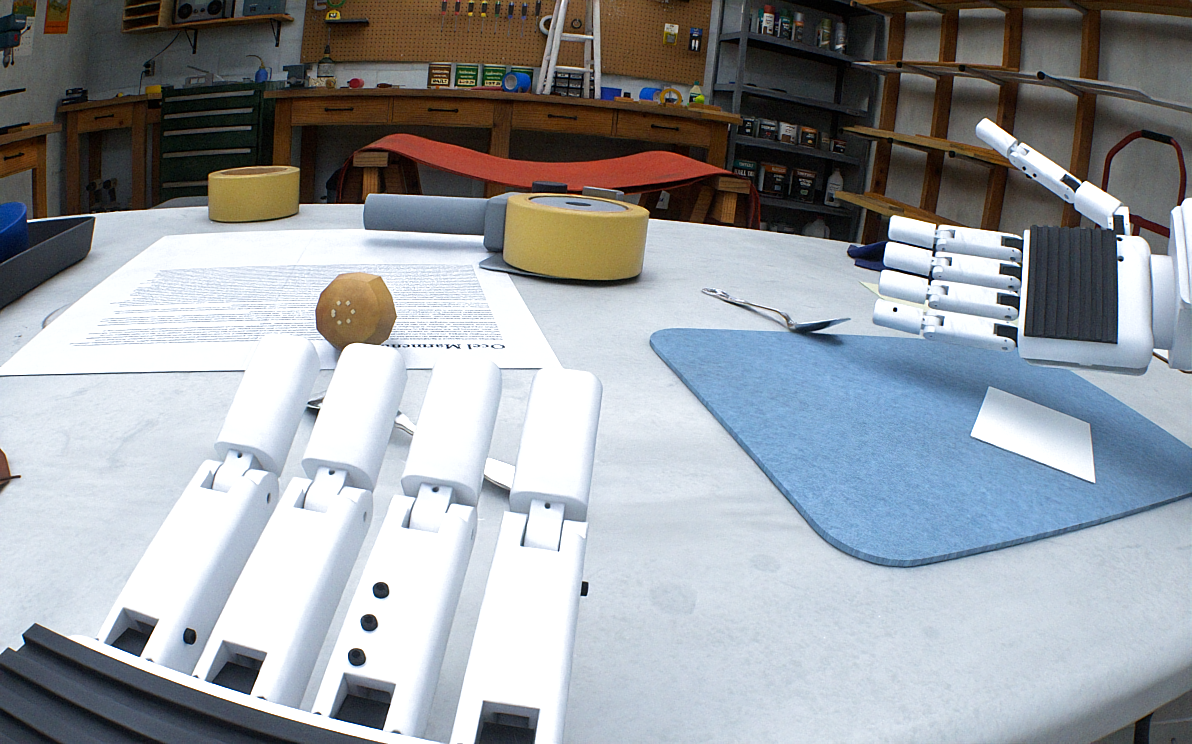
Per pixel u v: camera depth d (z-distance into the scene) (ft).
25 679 0.199
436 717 0.494
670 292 1.707
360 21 11.379
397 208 1.841
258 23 11.284
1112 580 0.701
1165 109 5.536
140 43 10.848
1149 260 0.951
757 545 0.755
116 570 0.571
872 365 1.336
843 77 13.445
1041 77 6.557
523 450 0.428
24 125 7.291
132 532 0.631
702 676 0.565
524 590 0.355
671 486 0.859
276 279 1.520
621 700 0.533
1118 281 0.974
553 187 2.049
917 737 0.499
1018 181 8.607
